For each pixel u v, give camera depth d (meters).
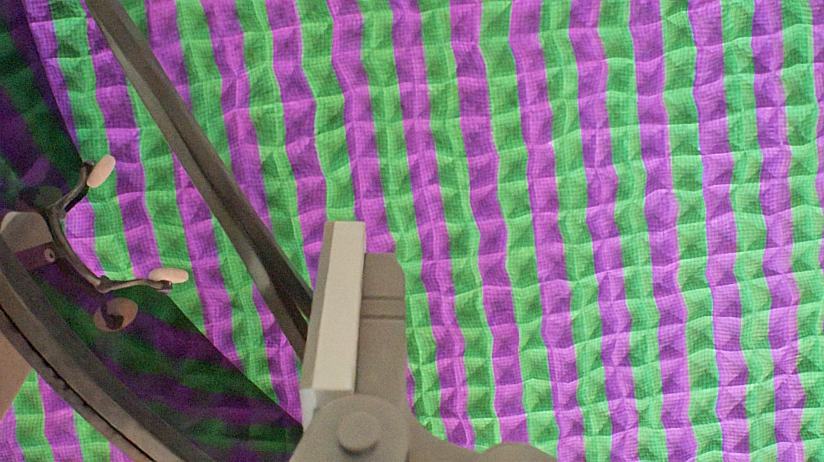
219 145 0.133
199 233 0.135
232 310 0.138
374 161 0.134
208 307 0.138
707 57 0.132
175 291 0.137
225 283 0.137
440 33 0.130
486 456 0.070
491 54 0.131
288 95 0.131
